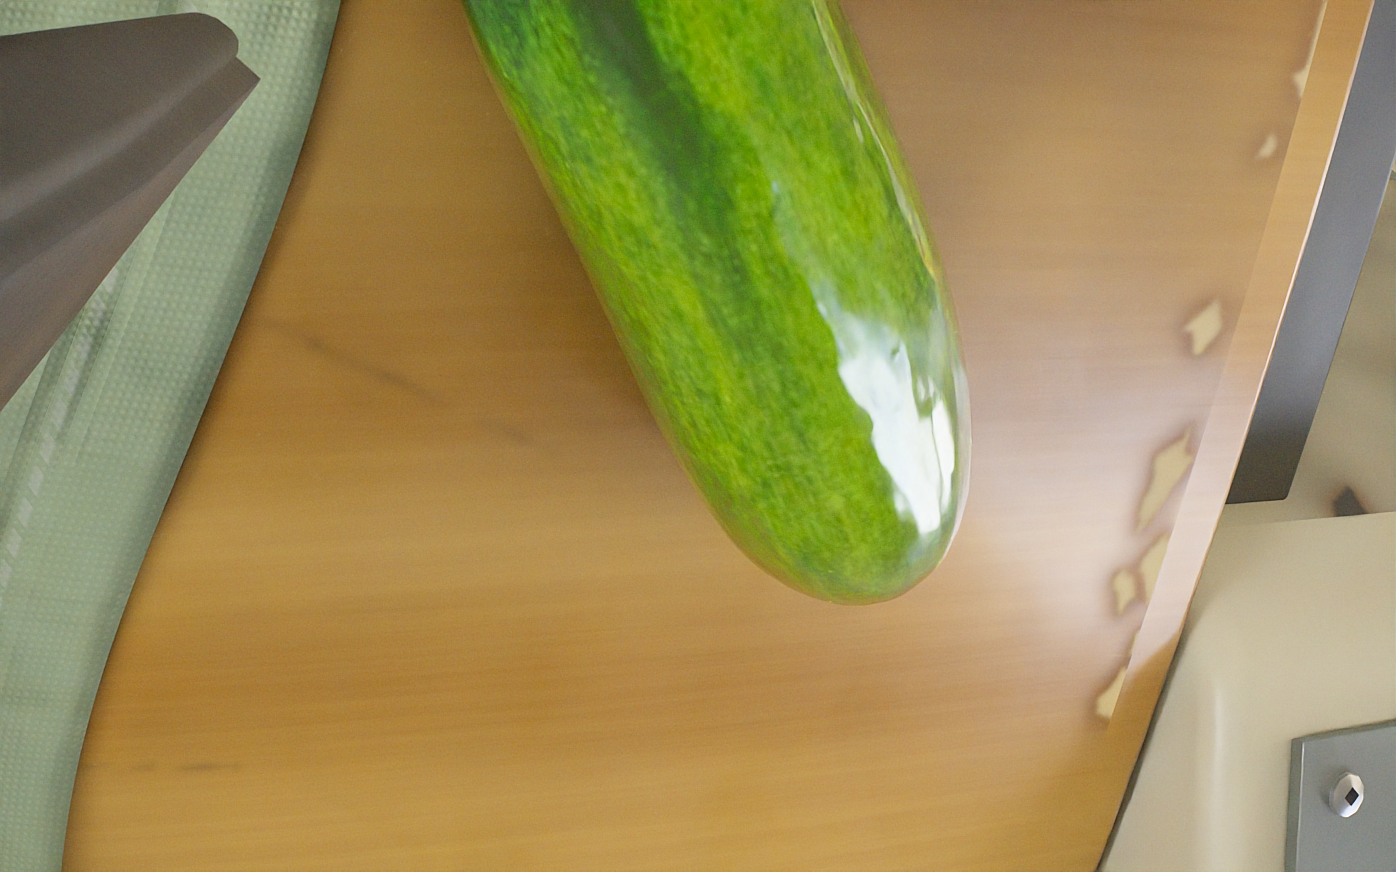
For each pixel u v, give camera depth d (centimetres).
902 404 18.5
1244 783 26.1
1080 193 21.9
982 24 20.4
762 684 24.0
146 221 6.1
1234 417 24.5
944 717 25.4
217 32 5.8
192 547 20.3
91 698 20.7
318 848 23.0
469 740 22.9
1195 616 26.6
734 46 16.1
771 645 23.7
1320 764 26.1
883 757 25.4
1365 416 31.7
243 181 18.4
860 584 20.0
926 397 18.7
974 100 20.8
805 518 19.1
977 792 26.3
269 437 20.0
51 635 20.2
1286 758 26.3
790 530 19.3
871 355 18.1
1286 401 27.9
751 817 25.1
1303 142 22.6
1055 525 24.3
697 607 23.0
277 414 19.9
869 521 19.2
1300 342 27.4
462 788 23.2
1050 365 23.0
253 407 19.8
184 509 20.1
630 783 24.1
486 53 16.6
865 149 17.4
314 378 19.9
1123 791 27.5
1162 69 21.4
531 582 22.0
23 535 19.5
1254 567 27.3
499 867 24.1
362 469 20.6
